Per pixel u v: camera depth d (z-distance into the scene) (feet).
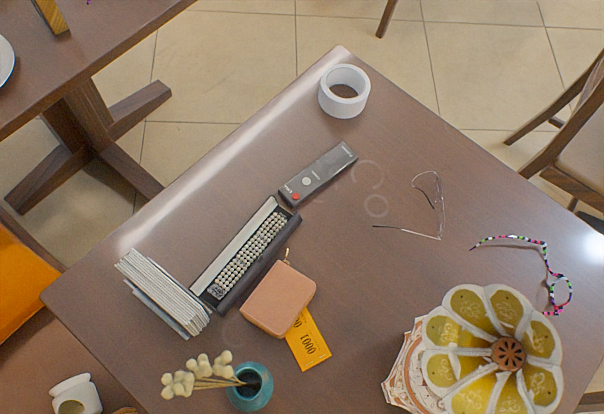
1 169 5.285
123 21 3.158
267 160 2.822
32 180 5.037
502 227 2.781
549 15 7.118
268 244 2.579
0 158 5.339
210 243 2.576
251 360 2.346
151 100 5.605
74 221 5.115
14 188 5.019
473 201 2.835
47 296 2.382
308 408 2.279
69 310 2.364
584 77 4.711
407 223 2.735
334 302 2.504
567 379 2.450
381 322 2.483
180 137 5.666
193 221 2.619
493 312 1.821
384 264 2.618
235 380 1.891
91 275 2.446
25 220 5.070
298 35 6.498
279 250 2.596
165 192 2.676
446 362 1.912
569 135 3.878
